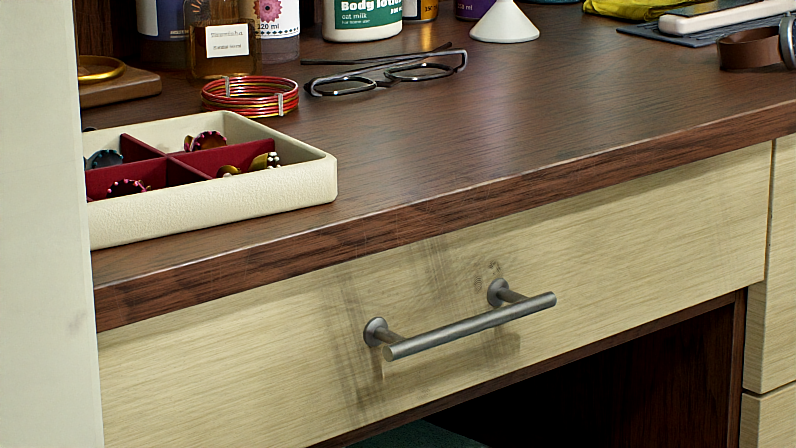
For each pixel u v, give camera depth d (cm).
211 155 96.1
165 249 86.7
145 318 84.0
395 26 135.2
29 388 60.5
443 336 95.3
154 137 101.0
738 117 111.3
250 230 89.5
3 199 58.0
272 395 92.6
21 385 60.2
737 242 117.0
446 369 101.1
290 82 115.5
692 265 114.3
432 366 100.2
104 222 86.1
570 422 138.1
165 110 113.9
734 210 115.9
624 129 108.0
